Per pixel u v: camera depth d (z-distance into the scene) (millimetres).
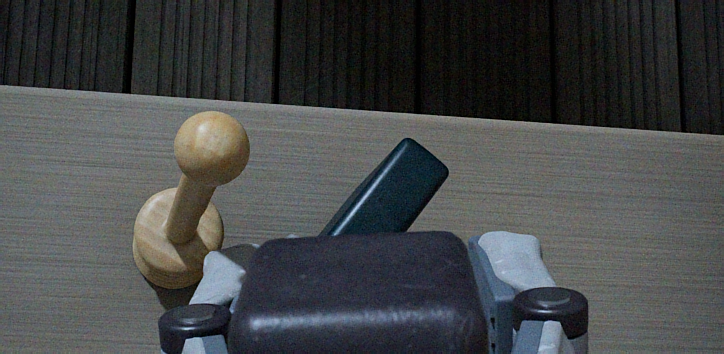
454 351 102
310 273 112
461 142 313
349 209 245
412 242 120
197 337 182
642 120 1267
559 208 314
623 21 1290
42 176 291
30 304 284
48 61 1164
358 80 1218
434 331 102
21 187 290
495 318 193
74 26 1176
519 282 196
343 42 1225
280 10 1234
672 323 313
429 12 1249
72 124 295
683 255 318
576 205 315
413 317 102
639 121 1266
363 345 102
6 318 282
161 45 1187
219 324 186
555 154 317
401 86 1225
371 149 308
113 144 296
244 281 115
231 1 1211
